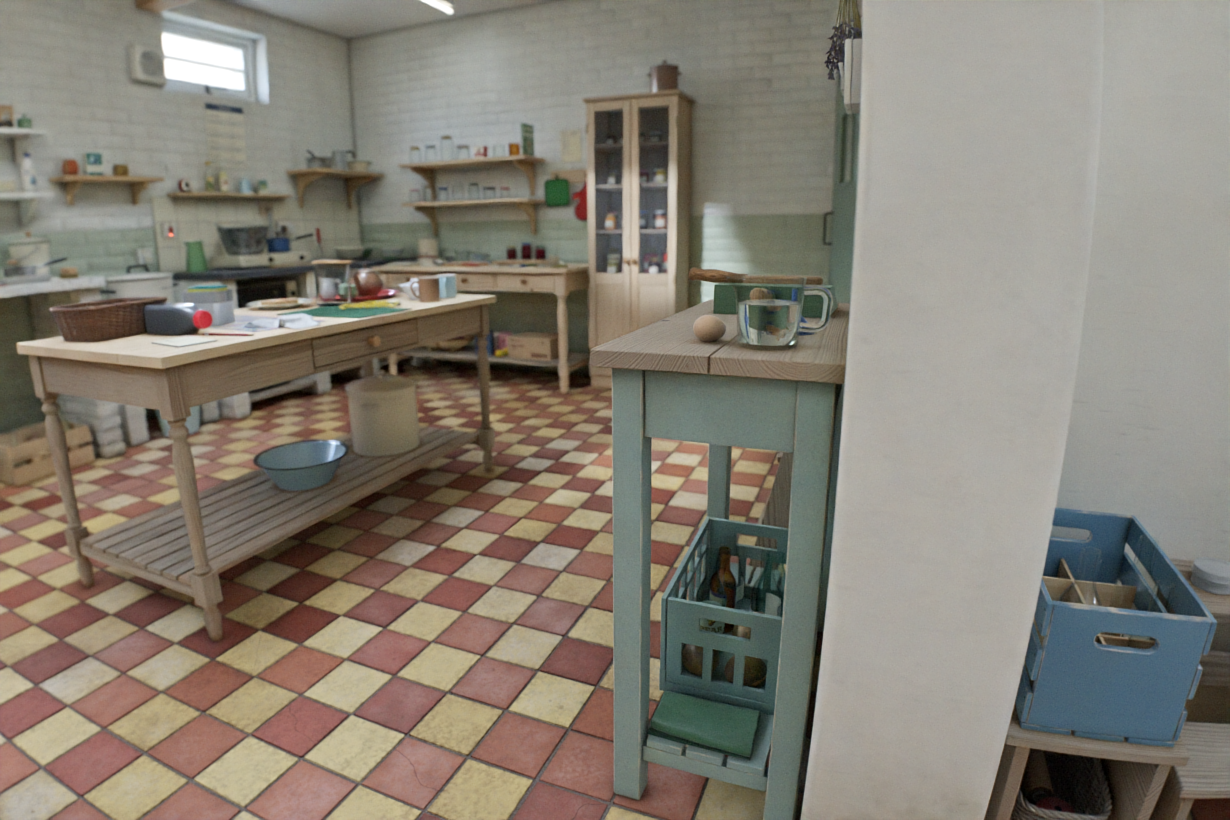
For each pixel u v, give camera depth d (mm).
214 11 3973
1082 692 895
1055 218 665
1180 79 1029
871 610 831
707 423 1004
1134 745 873
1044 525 731
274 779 1239
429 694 1512
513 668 1608
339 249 4825
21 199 3046
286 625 1780
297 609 1861
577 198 4585
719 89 4117
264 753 1308
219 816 1138
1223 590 999
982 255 701
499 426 3646
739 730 1177
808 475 953
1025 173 667
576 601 1904
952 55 670
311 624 1788
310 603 1894
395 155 5147
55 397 1813
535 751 1337
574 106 4508
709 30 4061
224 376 1670
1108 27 1059
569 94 4503
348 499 2220
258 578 2030
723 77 4092
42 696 1420
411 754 1324
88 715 1375
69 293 2992
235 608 1861
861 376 778
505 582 2013
